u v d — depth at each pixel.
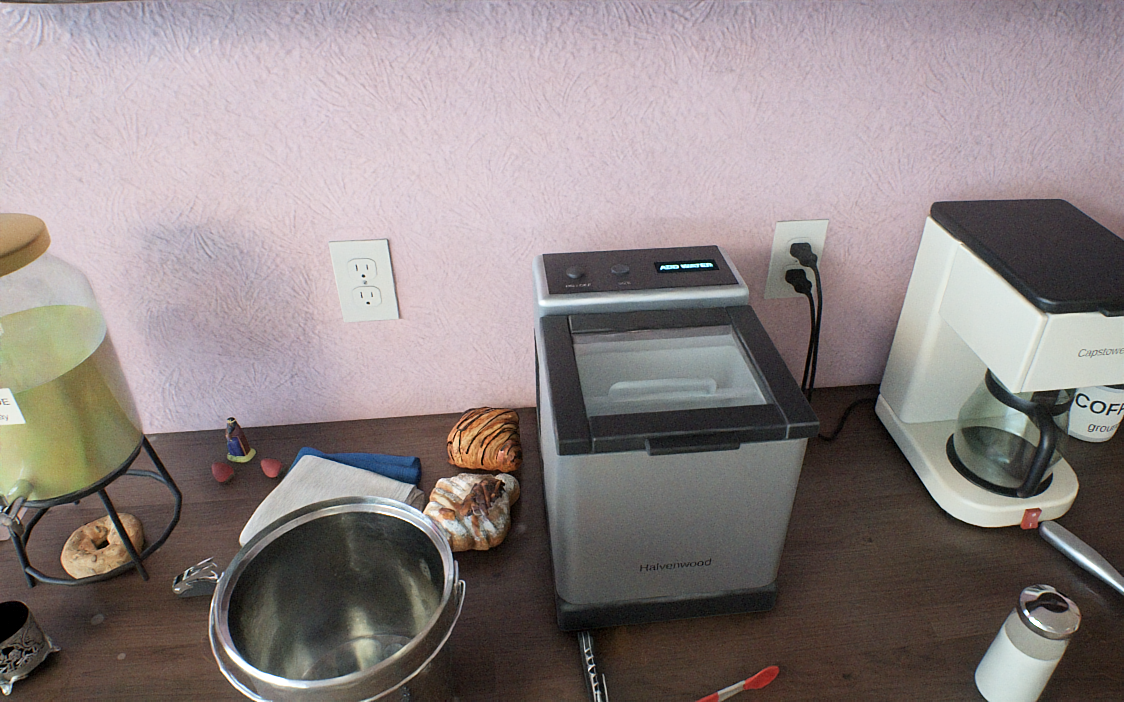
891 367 1.028
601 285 0.814
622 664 0.764
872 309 1.079
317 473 0.939
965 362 0.962
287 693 0.562
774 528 0.731
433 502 0.887
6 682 0.717
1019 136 0.954
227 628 0.591
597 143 0.896
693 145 0.911
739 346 0.775
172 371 1.000
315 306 0.972
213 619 0.604
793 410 0.671
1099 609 0.811
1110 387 0.987
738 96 0.885
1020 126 0.946
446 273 0.967
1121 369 0.782
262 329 0.981
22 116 0.798
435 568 0.686
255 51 0.795
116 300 0.933
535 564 0.867
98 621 0.793
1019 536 0.902
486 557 0.875
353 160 0.873
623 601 0.769
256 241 0.914
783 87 0.885
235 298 0.952
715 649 0.779
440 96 0.845
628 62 0.849
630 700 0.733
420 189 0.902
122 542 0.848
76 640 0.773
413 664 0.593
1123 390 0.988
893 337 1.112
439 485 0.920
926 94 0.909
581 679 0.751
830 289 1.051
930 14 0.855
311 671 0.750
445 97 0.846
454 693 0.737
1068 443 1.042
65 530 0.898
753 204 0.965
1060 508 0.902
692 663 0.766
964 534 0.906
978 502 0.895
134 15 0.758
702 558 0.743
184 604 0.816
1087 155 0.980
